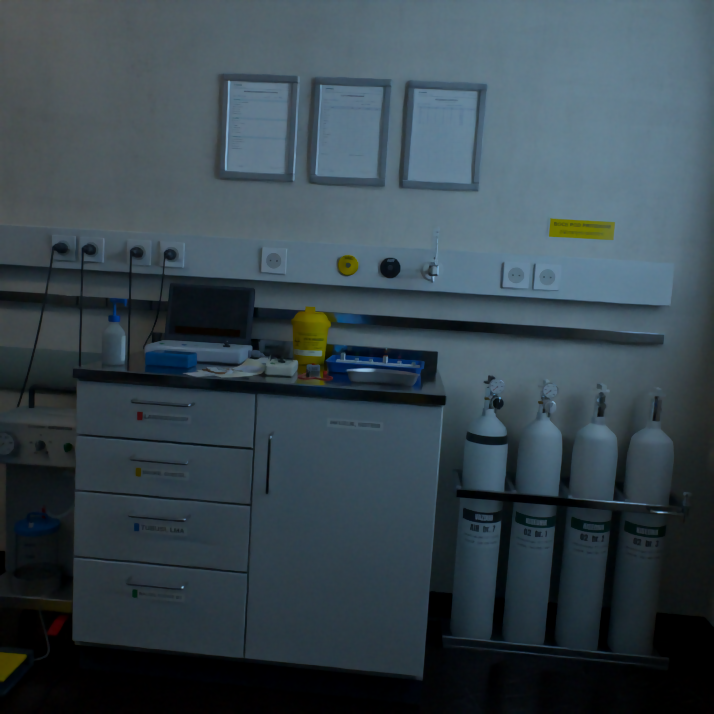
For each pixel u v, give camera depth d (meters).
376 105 2.262
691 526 2.328
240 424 1.838
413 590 1.848
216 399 1.837
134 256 2.295
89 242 2.322
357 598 1.862
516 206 2.266
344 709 1.889
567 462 2.339
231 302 2.294
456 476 2.290
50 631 2.038
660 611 2.366
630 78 2.197
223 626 1.902
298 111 2.290
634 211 2.238
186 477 1.865
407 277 2.258
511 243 2.279
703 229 2.226
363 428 1.813
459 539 2.270
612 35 2.188
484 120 2.233
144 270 2.326
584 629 2.223
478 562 2.228
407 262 2.253
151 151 2.343
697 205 2.220
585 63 2.203
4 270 2.428
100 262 2.328
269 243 2.283
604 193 2.239
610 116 2.213
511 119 2.239
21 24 2.334
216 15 2.279
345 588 1.862
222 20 2.279
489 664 2.163
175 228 2.364
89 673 1.983
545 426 2.197
